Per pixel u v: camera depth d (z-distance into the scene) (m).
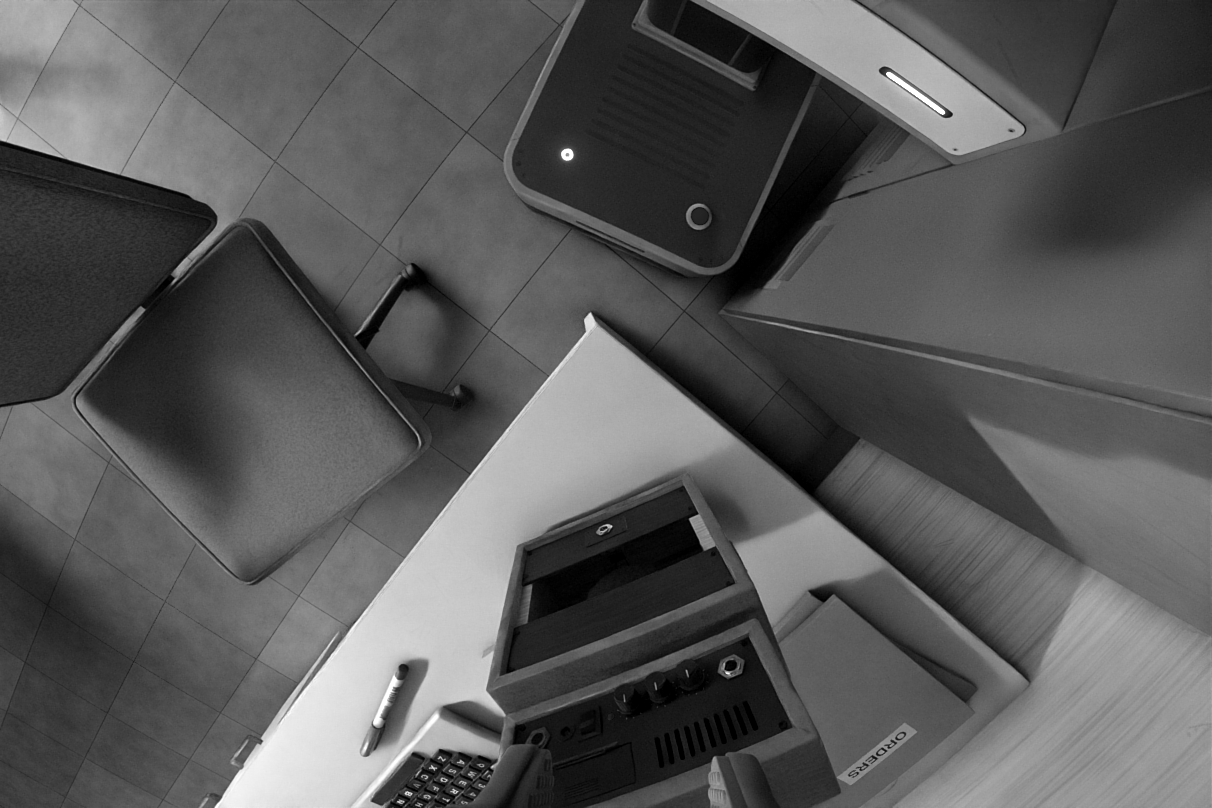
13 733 1.172
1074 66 0.190
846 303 0.570
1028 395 0.315
